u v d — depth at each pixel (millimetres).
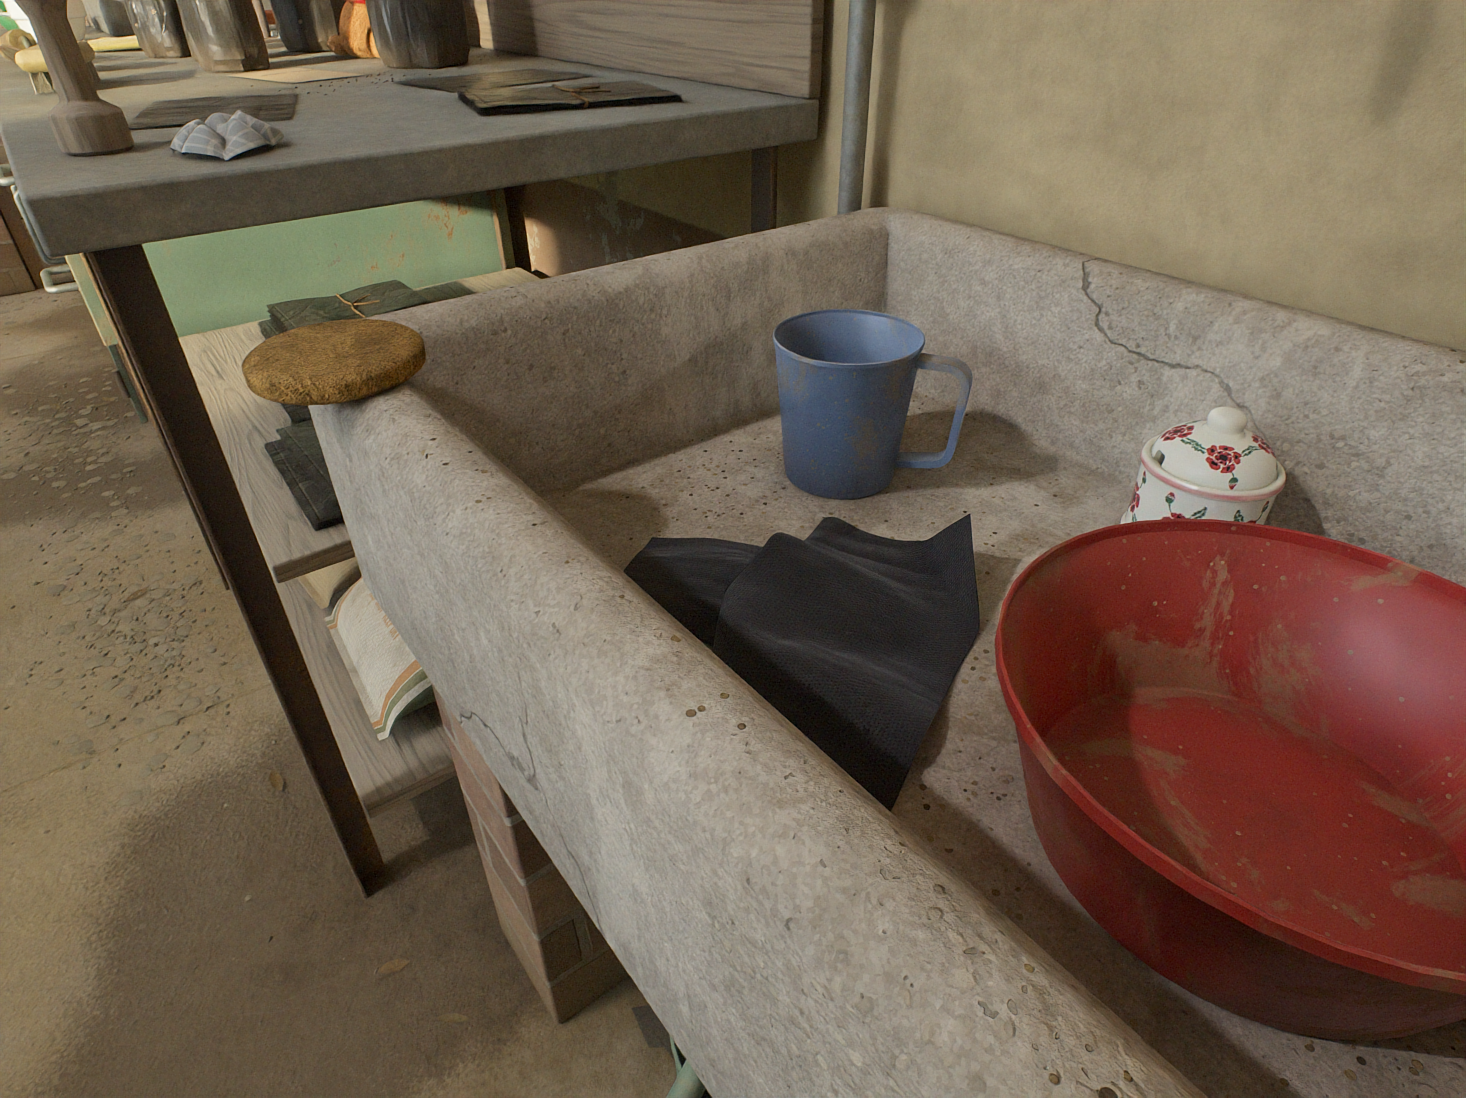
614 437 719
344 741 1056
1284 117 580
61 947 969
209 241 1279
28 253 2870
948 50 764
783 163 983
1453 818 411
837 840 237
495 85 984
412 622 545
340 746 1049
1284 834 415
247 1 1112
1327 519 586
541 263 1588
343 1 1359
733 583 544
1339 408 556
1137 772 447
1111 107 668
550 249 1538
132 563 1587
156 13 1274
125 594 1509
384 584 583
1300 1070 331
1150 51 632
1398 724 439
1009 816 429
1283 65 570
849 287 809
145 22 1278
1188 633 486
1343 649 455
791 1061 266
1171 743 463
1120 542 467
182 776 1171
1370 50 531
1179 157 641
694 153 826
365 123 775
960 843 416
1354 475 563
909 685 495
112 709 1277
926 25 773
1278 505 609
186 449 709
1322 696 465
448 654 485
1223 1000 341
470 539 378
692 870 278
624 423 718
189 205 601
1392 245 557
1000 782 447
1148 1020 347
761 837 246
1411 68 519
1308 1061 333
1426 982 263
